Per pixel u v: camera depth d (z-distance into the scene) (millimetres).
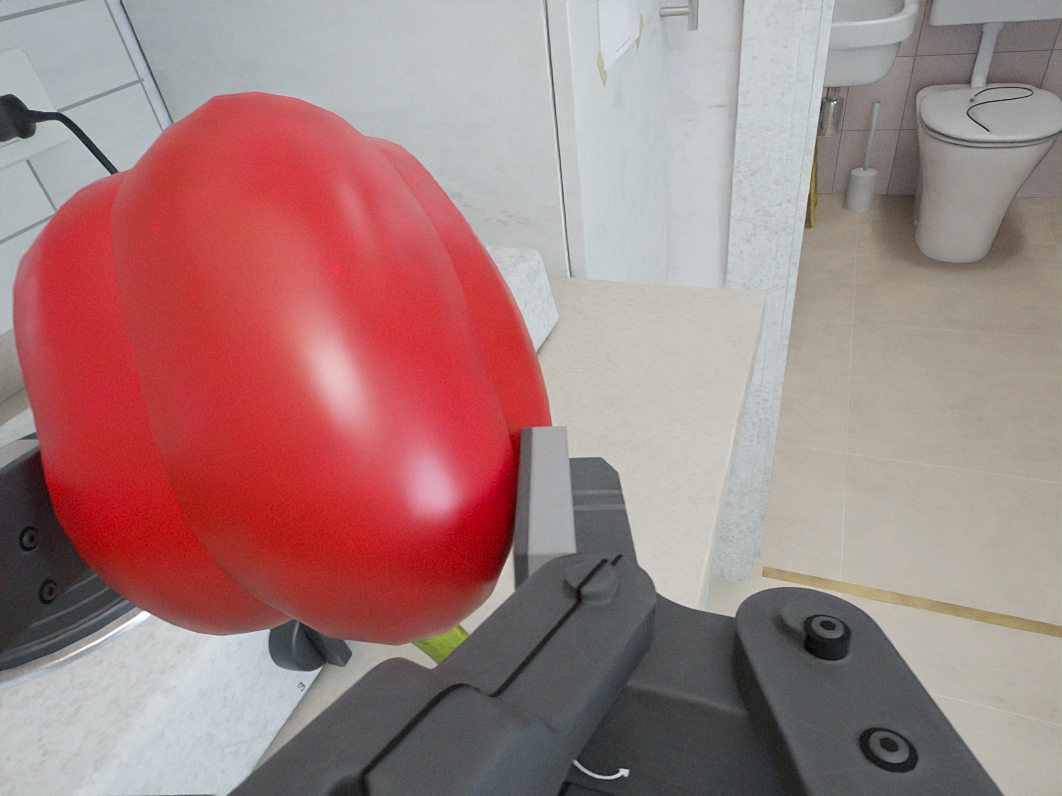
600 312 614
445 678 50
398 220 97
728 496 1306
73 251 95
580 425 498
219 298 85
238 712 310
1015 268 2252
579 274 692
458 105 625
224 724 304
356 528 80
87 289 94
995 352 1934
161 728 278
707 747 61
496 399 101
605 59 645
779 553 1493
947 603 1354
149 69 724
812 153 960
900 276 2297
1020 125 1972
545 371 554
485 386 96
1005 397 1789
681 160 964
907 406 1805
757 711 55
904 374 1906
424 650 124
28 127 569
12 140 598
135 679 289
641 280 915
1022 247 2347
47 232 97
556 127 613
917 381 1877
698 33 862
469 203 684
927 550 1456
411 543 82
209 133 93
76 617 305
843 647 56
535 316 551
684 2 846
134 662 295
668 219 1023
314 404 80
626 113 742
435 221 111
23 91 601
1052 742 1143
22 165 617
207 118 96
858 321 2126
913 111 2574
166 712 280
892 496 1579
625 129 747
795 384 1928
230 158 90
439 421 85
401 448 82
